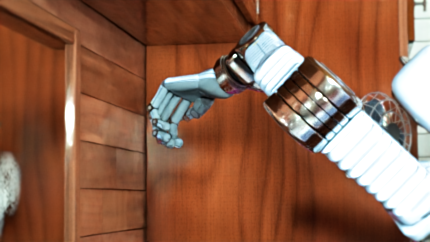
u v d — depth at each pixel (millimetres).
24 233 1250
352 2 1940
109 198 1712
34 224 1289
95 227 1619
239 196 1954
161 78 2008
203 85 1343
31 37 1293
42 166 1326
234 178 1959
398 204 1104
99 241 1640
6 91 1197
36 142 1304
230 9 1673
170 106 1444
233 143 1966
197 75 1357
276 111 1006
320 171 1925
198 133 1982
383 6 1927
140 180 1954
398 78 1366
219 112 1977
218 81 1329
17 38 1240
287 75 1055
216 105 1980
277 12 1970
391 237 1885
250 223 1945
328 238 1910
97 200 1634
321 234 1914
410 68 1354
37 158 1306
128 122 1863
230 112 1972
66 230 1427
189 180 1978
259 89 1355
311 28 1953
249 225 1945
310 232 1918
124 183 1822
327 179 1920
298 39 1956
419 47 2531
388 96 1847
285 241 1927
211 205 1964
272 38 1192
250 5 1822
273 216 1936
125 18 1710
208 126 1979
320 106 992
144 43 1986
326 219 1914
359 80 1924
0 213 1169
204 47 1995
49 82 1364
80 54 1486
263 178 1947
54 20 1363
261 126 1957
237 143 1964
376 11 1929
